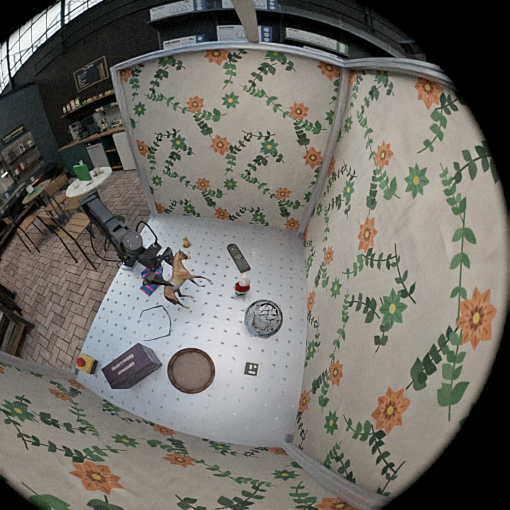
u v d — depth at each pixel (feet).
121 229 1.907
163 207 3.552
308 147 1.930
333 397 1.044
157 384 1.864
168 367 1.929
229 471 0.761
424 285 0.500
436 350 0.300
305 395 1.541
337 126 1.488
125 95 1.741
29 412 0.504
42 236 7.553
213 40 4.442
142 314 2.427
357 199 1.313
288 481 0.549
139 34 3.944
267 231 3.228
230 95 1.641
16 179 7.790
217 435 1.467
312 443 0.935
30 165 8.678
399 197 0.729
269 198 2.809
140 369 1.620
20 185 7.633
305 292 2.476
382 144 0.803
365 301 1.069
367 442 0.415
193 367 1.975
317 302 2.019
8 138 5.448
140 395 1.769
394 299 0.744
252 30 0.621
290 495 0.366
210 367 1.966
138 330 2.288
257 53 1.086
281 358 1.974
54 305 5.083
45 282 5.699
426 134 0.316
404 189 0.665
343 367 1.096
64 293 5.378
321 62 0.920
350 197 1.449
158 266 2.022
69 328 4.598
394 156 0.698
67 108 7.519
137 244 1.740
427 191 0.455
